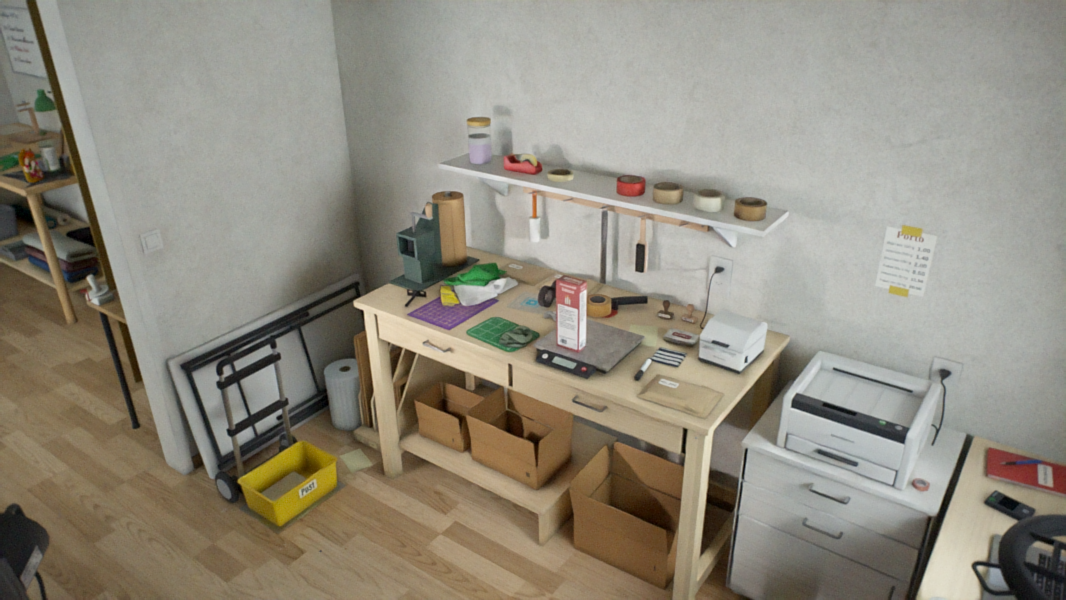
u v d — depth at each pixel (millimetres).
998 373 2461
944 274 2446
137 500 3444
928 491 2330
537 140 3189
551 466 3226
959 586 1978
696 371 2619
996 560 2034
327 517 3323
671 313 2961
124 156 3007
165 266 3262
